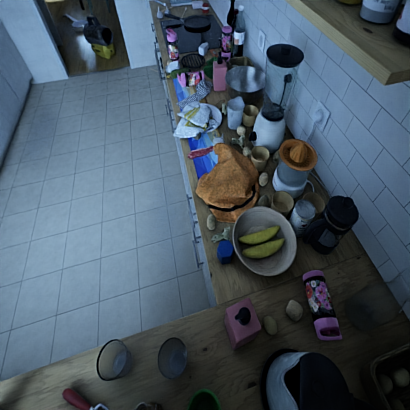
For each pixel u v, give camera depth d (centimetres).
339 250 84.5
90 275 172.2
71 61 350.1
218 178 98.1
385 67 41.2
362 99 74.3
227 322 64.3
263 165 102.8
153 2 226.2
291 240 81.8
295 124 115.0
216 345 68.2
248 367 65.3
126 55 360.2
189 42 176.6
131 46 318.4
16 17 265.6
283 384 45.9
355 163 81.7
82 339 149.5
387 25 51.2
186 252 182.1
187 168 106.4
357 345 68.2
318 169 103.2
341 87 81.9
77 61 350.1
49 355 144.8
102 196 211.8
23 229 193.4
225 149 105.7
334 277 79.1
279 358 59.9
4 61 255.3
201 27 188.0
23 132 260.7
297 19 99.0
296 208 81.5
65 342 148.6
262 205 91.4
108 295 164.4
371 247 81.3
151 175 225.4
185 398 61.6
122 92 304.1
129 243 186.3
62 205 206.5
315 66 93.1
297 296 75.7
